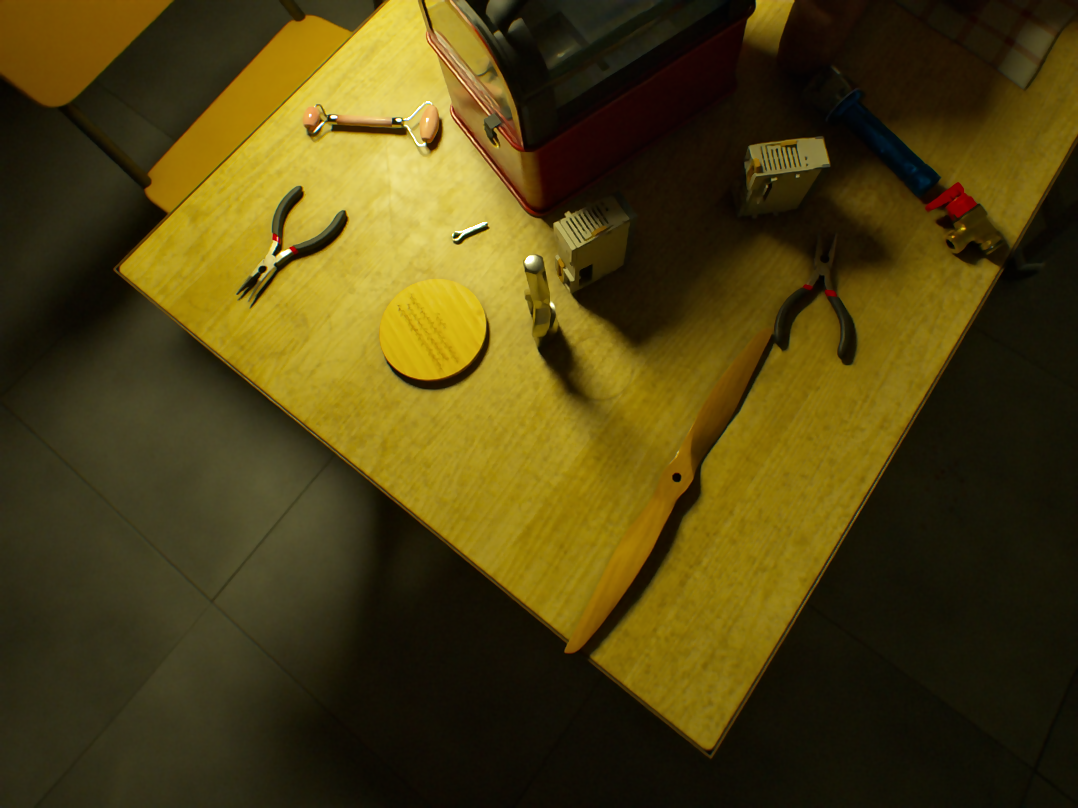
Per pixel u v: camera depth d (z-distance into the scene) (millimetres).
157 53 1819
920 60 847
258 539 1397
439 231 791
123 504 1429
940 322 735
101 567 1388
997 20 862
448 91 802
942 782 1220
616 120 735
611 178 807
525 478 695
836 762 1235
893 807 1210
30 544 1409
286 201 799
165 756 1274
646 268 767
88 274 1609
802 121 823
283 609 1351
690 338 738
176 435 1474
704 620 646
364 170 821
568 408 717
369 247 787
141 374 1523
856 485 682
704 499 682
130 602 1364
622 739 1259
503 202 801
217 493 1430
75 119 1033
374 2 1552
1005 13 865
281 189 816
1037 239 1398
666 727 1263
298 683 1308
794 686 1278
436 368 727
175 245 796
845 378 718
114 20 1004
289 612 1349
